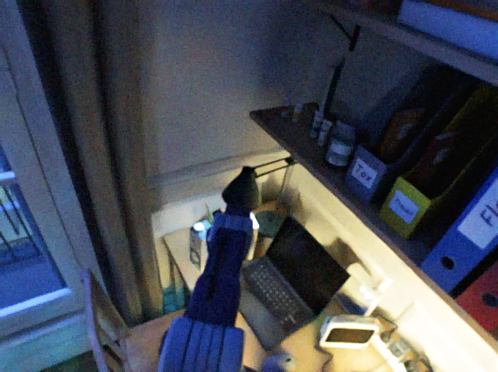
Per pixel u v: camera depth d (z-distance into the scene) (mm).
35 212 941
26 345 1266
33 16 535
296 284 1120
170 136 1010
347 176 785
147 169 1043
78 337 1431
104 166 790
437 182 773
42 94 716
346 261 1238
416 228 664
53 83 630
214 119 1061
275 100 1150
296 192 1407
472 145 717
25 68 690
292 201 1470
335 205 1223
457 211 783
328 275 1016
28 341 1250
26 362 1326
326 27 1021
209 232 651
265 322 1022
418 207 628
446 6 481
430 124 665
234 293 454
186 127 1021
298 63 1093
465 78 691
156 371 1113
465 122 673
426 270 608
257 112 1038
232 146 1184
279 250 1176
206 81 952
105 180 816
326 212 1271
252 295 1095
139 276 1217
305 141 938
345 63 998
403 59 821
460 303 556
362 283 1015
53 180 910
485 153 609
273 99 1141
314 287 1060
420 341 997
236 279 484
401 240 675
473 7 447
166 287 1541
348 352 985
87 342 1471
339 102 1068
